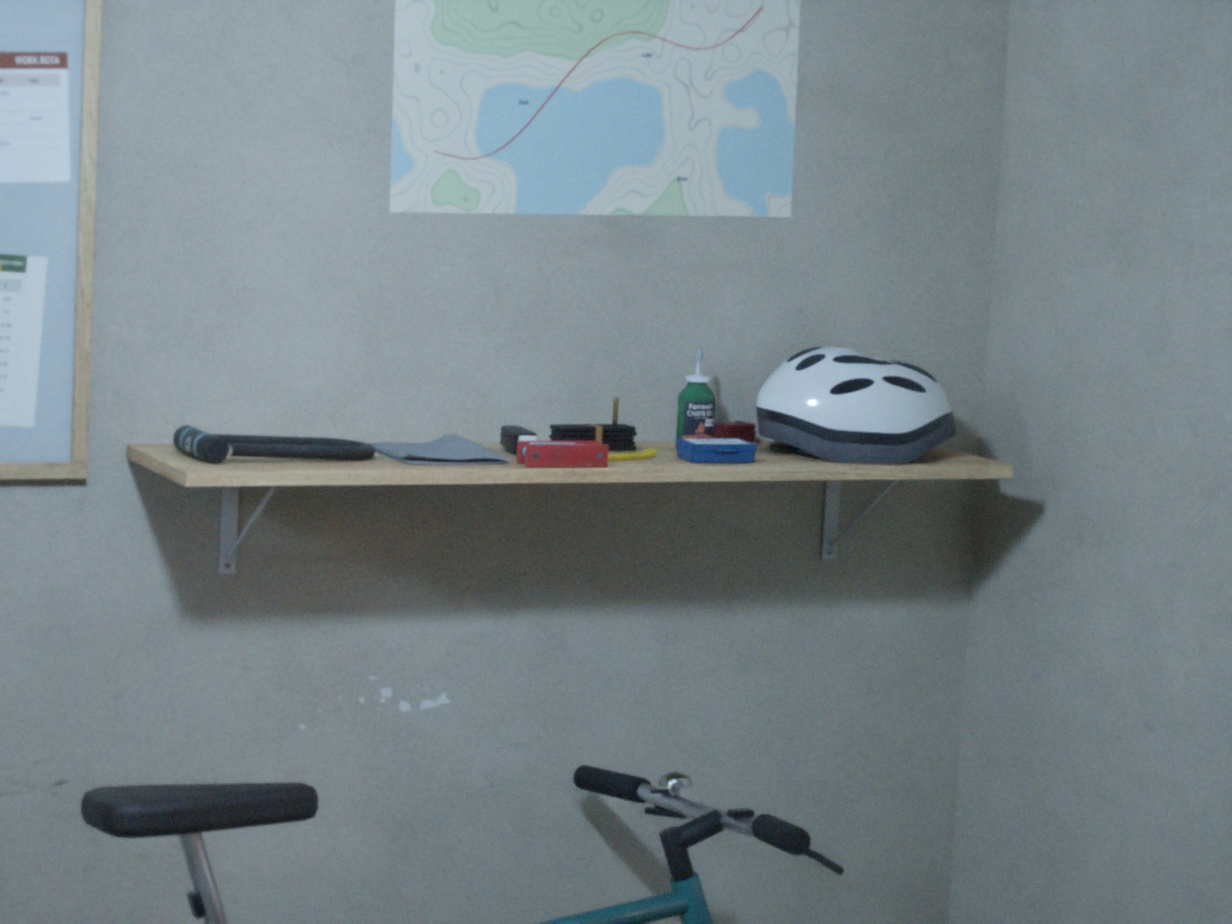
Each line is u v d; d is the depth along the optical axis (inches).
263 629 146.69
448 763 151.91
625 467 143.53
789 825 133.56
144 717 144.71
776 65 154.36
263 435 141.88
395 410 148.06
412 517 149.23
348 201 145.53
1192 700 145.89
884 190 158.13
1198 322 145.26
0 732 141.77
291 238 144.56
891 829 163.78
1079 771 154.59
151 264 141.78
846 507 159.79
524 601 152.48
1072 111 154.76
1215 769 144.28
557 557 152.93
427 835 151.96
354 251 146.01
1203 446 144.96
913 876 164.81
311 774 148.81
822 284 157.32
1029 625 158.67
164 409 143.03
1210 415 144.45
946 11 158.24
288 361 145.35
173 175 141.65
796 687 159.99
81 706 143.29
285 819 133.20
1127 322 150.53
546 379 151.31
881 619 161.67
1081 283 154.14
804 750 160.74
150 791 131.82
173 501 143.84
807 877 161.91
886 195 158.22
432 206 147.37
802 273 156.72
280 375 145.27
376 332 147.07
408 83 145.97
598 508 153.54
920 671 163.18
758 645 158.65
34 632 141.81
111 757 144.27
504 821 153.70
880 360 152.22
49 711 142.65
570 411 152.12
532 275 150.20
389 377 147.69
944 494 162.29
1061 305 155.78
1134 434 150.06
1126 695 150.82
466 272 148.66
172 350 142.80
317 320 145.69
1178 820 146.97
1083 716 154.23
